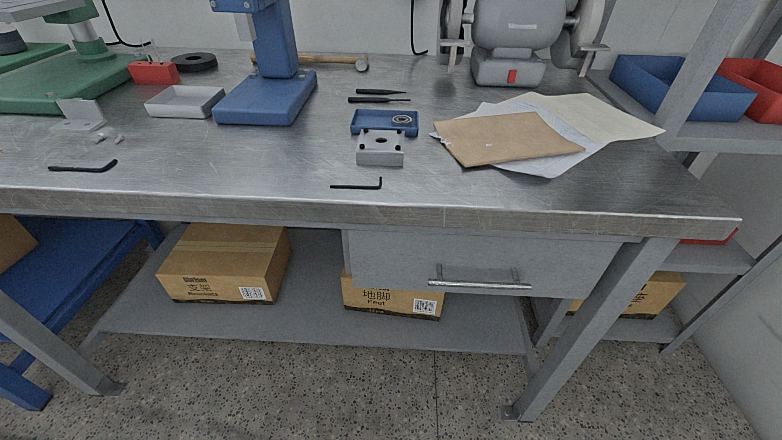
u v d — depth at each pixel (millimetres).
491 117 626
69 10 700
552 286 609
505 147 556
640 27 918
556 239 534
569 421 1003
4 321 763
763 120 698
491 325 1037
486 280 607
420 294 968
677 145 662
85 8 735
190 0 929
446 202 452
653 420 1009
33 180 474
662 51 953
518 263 574
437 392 1059
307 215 468
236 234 1120
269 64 689
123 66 760
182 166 507
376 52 992
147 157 525
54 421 980
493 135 587
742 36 919
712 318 1139
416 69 871
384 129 585
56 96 623
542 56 977
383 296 998
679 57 860
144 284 1132
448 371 1110
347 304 1051
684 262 881
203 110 622
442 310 1075
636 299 1085
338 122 629
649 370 1124
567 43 743
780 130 681
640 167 527
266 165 513
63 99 589
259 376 1087
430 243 553
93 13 754
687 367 1134
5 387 901
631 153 560
